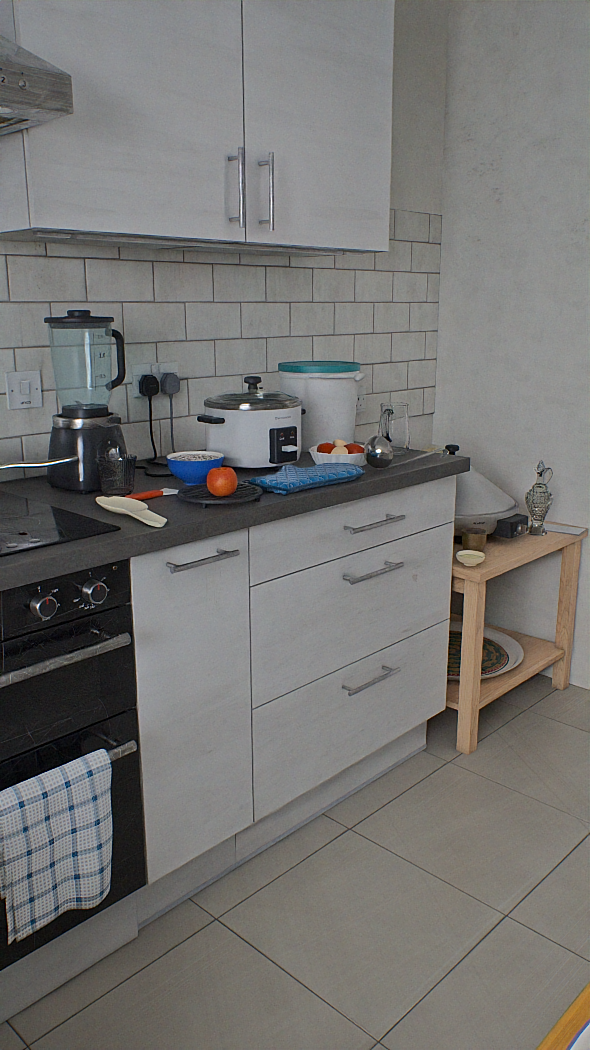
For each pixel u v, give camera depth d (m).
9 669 1.393
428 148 2.866
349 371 2.286
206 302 2.282
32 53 1.388
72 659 1.407
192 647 1.683
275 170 1.955
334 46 2.022
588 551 2.818
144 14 1.642
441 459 2.209
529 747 2.532
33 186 1.540
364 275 2.729
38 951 1.592
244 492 1.751
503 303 2.872
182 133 1.753
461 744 2.497
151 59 1.670
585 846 2.068
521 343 2.852
